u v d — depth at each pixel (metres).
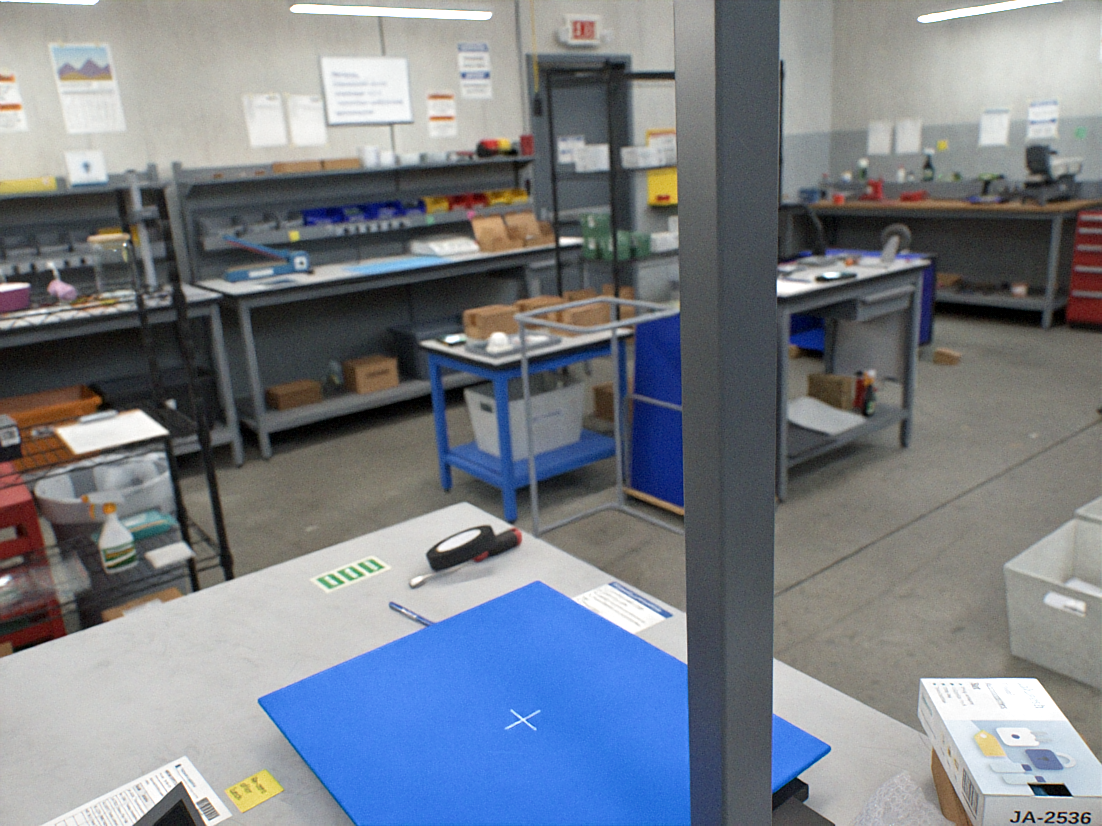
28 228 4.465
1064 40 6.574
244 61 4.956
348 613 1.364
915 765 0.964
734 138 0.558
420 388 5.238
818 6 7.850
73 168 4.374
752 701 0.689
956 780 0.833
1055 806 0.765
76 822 0.959
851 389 4.282
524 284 6.397
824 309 3.964
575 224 6.829
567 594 1.378
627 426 4.041
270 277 4.967
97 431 2.334
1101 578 2.752
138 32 4.605
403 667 1.108
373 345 5.789
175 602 1.434
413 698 1.043
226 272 4.816
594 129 6.766
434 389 3.991
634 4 6.577
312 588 1.451
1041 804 0.765
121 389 4.641
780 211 4.645
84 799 0.995
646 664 1.081
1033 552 2.636
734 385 0.604
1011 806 0.769
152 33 4.646
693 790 0.720
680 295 0.608
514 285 6.394
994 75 7.020
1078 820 0.767
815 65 7.978
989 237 7.334
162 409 2.630
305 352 5.508
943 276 7.412
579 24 6.239
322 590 1.442
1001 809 0.771
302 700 1.053
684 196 0.584
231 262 5.118
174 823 0.830
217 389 5.144
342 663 1.125
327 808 0.957
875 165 8.001
